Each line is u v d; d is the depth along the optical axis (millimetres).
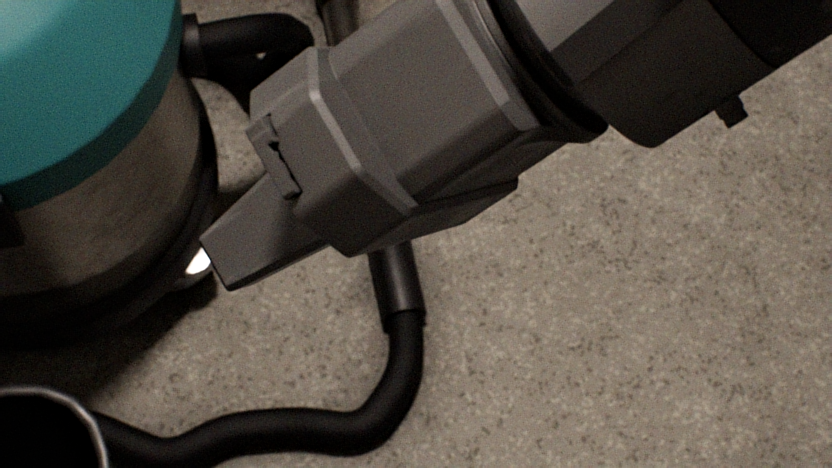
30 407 927
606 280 1385
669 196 1422
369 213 403
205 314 1365
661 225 1409
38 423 951
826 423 1330
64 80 1006
